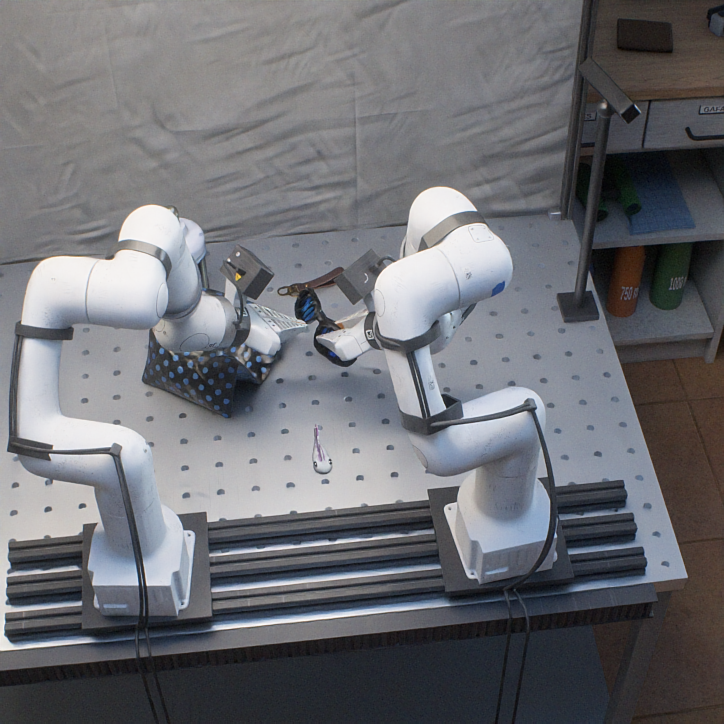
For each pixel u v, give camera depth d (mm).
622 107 1798
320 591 1818
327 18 1970
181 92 2047
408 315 1536
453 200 1600
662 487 2938
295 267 2253
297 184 2222
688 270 3051
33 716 2345
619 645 2688
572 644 2427
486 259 1558
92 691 2376
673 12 2641
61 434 1611
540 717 2335
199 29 1958
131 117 2066
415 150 2196
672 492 2929
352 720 2337
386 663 2408
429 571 1829
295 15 1962
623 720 2205
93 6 1900
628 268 2985
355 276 1826
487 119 2159
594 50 2551
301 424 2036
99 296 1564
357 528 1898
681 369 3158
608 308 3113
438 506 1891
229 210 2244
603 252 3253
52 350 1612
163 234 1594
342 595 1807
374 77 2066
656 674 2645
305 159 2183
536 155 2224
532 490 1754
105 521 1695
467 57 2059
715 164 2934
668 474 2961
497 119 2160
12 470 1987
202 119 2091
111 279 1564
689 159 2996
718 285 3015
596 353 2122
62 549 1859
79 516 1932
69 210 2204
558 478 1965
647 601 1833
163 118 2080
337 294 2211
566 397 2064
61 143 2093
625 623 2721
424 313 1543
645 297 3154
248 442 2015
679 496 2922
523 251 2272
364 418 2042
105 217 2221
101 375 2105
